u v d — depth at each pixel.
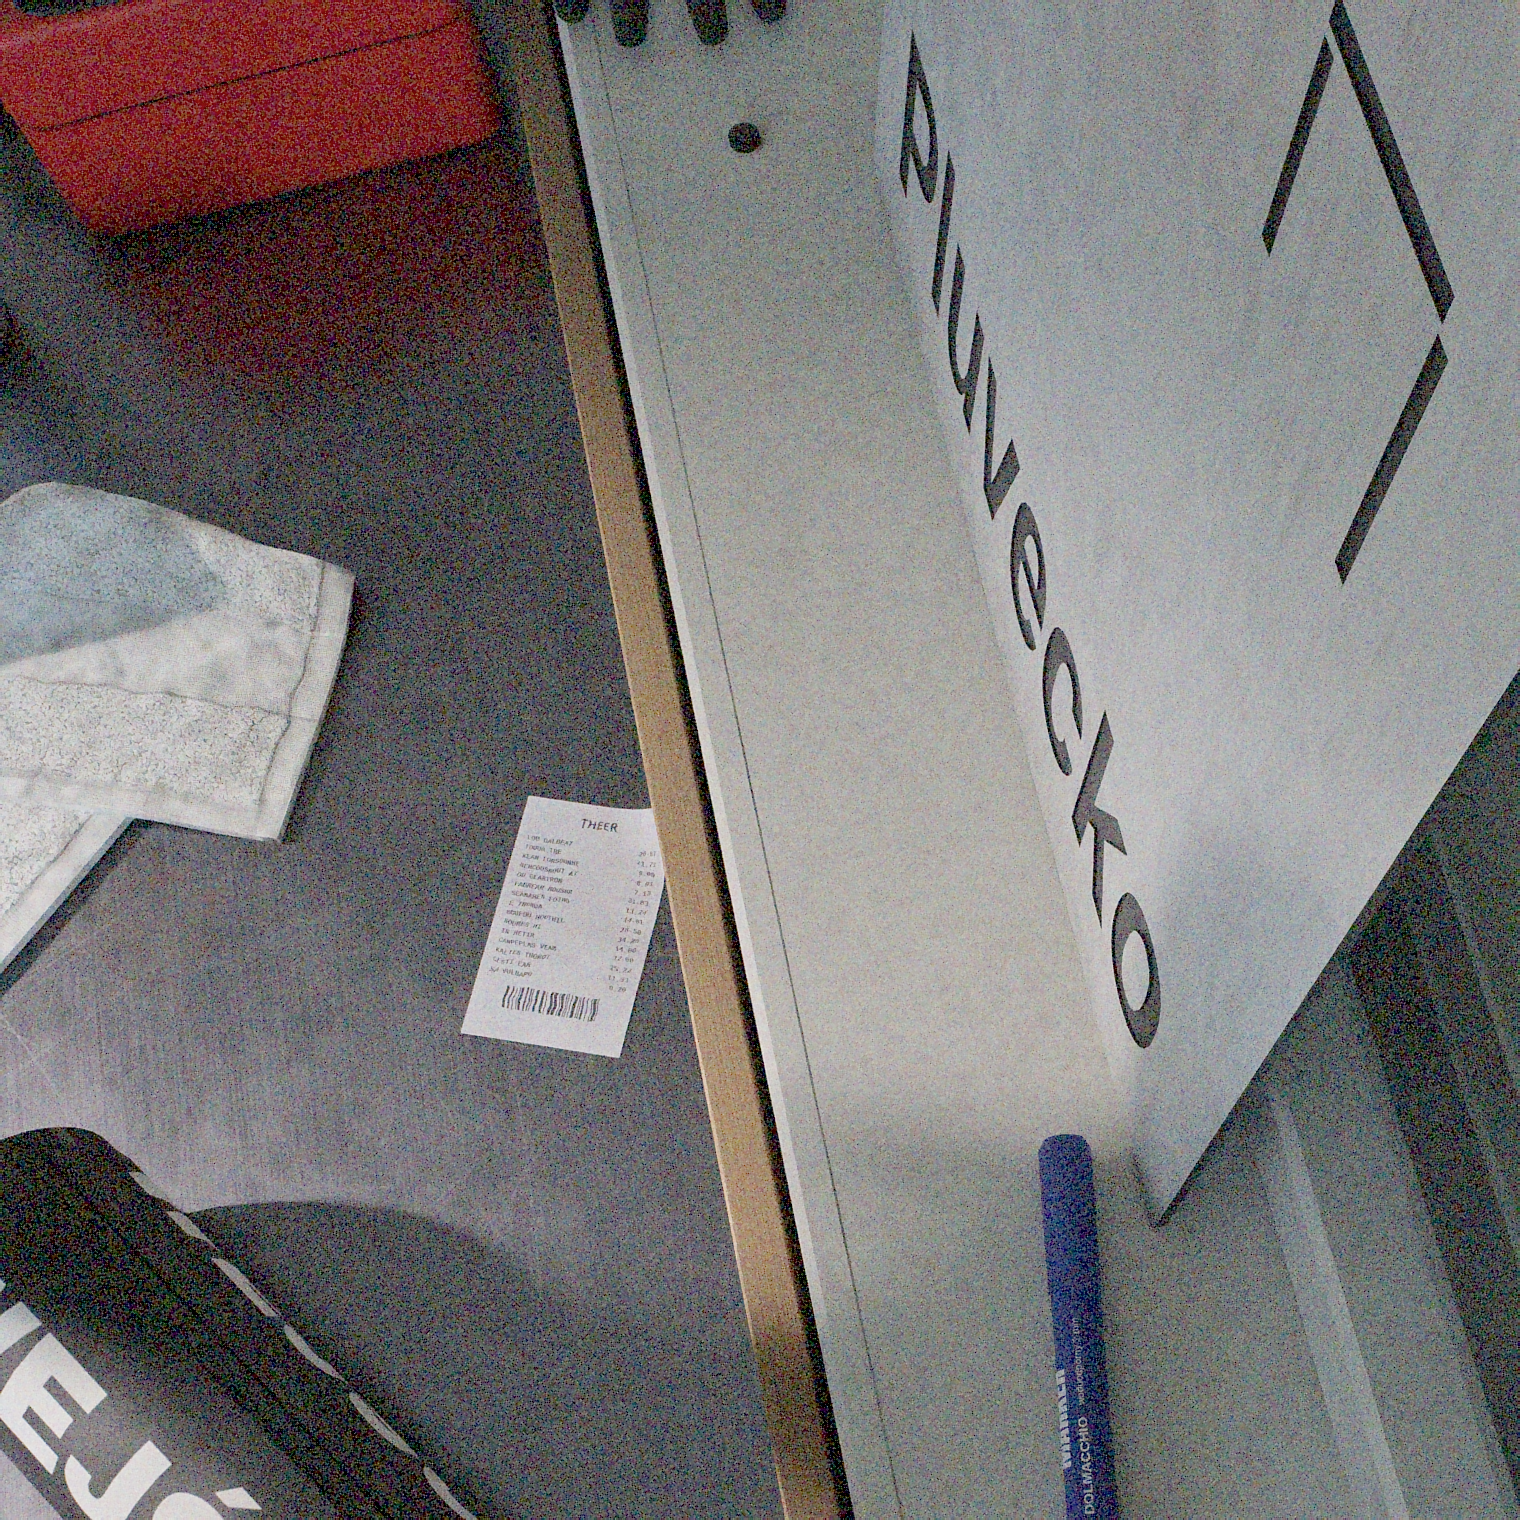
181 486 0.756
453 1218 0.657
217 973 0.687
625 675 0.727
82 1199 0.580
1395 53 0.312
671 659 0.689
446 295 0.786
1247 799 0.439
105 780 0.703
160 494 0.755
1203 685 0.455
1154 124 0.424
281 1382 0.566
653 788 0.672
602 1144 0.666
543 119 0.772
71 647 0.722
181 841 0.704
